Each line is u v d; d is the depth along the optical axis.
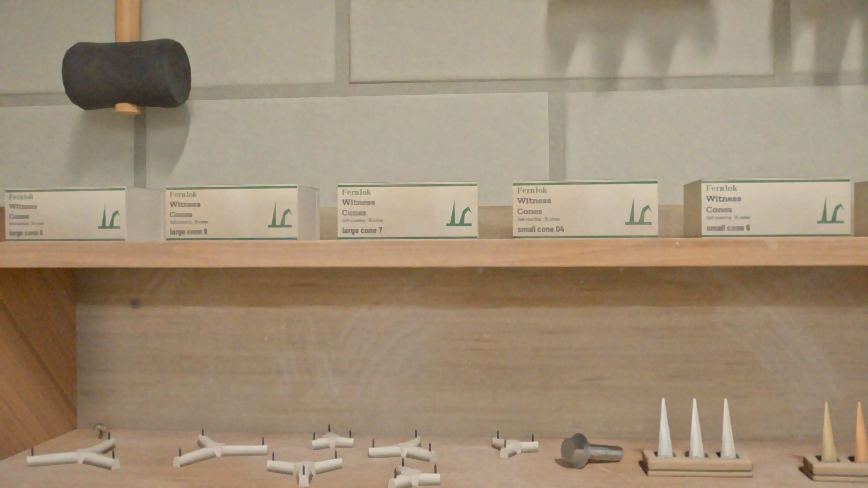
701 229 0.605
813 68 0.736
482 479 0.623
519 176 0.763
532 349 0.752
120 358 0.792
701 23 0.745
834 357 0.725
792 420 0.729
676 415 0.739
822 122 0.734
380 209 0.627
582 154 0.756
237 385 0.780
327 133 0.781
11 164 0.813
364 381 0.768
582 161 0.756
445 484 0.611
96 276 0.795
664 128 0.748
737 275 0.734
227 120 0.791
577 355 0.748
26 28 0.812
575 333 0.748
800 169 0.736
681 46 0.747
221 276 0.782
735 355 0.734
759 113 0.740
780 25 0.740
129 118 0.801
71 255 0.597
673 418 0.739
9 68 0.814
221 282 0.782
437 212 0.624
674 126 0.748
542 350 0.751
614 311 0.745
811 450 0.695
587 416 0.747
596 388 0.746
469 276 0.758
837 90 0.733
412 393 0.763
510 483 0.612
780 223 0.597
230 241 0.586
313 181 0.783
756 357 0.732
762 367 0.731
